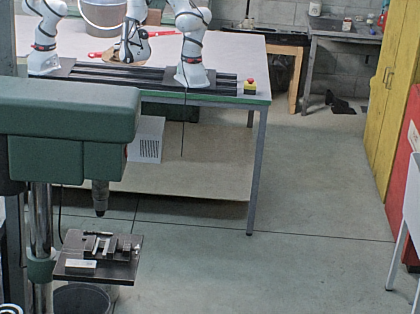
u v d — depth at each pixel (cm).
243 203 486.4
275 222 469.2
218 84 419.2
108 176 242.8
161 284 405.7
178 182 458.1
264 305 396.6
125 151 245.4
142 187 449.6
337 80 650.9
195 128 526.5
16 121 231.8
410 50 447.8
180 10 396.0
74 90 238.0
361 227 471.6
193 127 527.6
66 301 356.2
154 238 443.7
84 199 476.1
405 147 440.5
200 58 409.8
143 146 471.5
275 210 481.8
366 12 621.4
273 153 552.0
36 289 271.1
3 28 252.2
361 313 396.8
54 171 242.6
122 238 275.9
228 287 407.8
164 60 451.0
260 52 476.2
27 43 459.0
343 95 657.2
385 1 605.1
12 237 292.8
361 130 598.9
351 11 621.5
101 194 251.6
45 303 274.2
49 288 272.3
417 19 438.0
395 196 453.9
